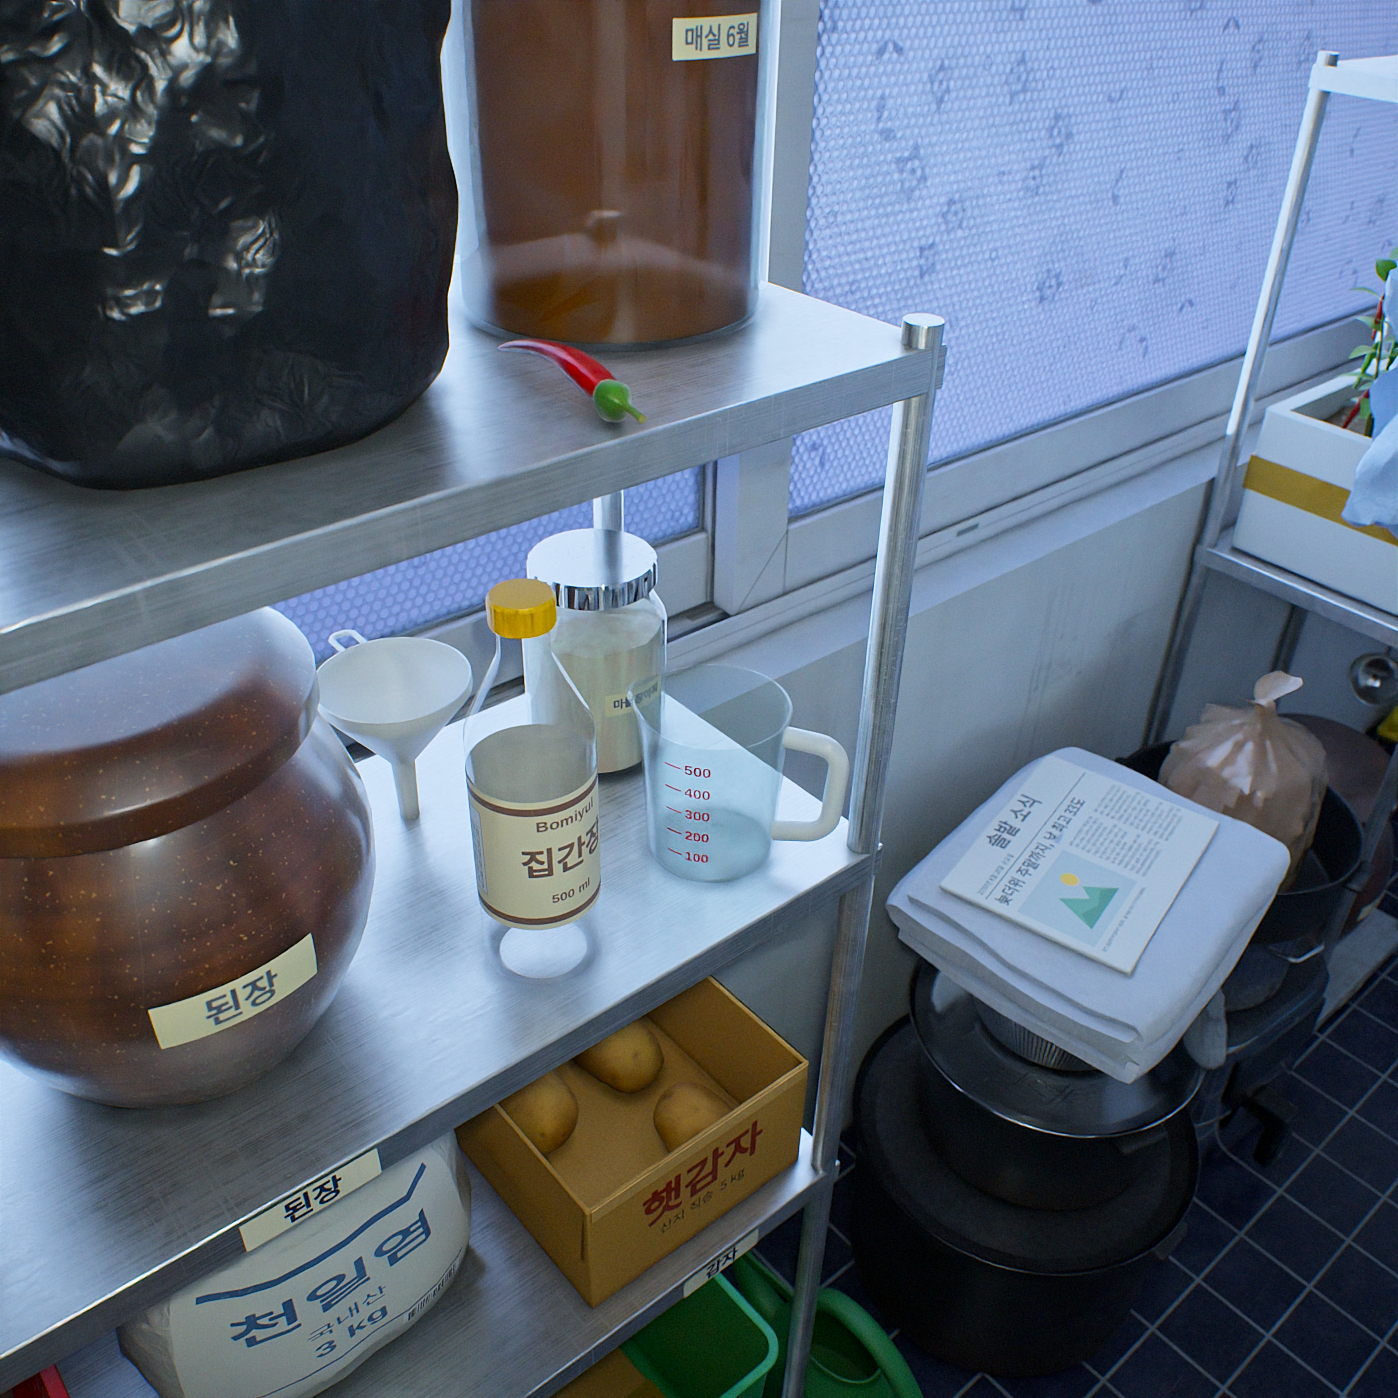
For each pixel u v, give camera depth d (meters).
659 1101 1.035
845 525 1.284
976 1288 1.376
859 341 0.664
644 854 0.840
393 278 0.500
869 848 0.843
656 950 0.768
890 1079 1.544
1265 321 1.482
